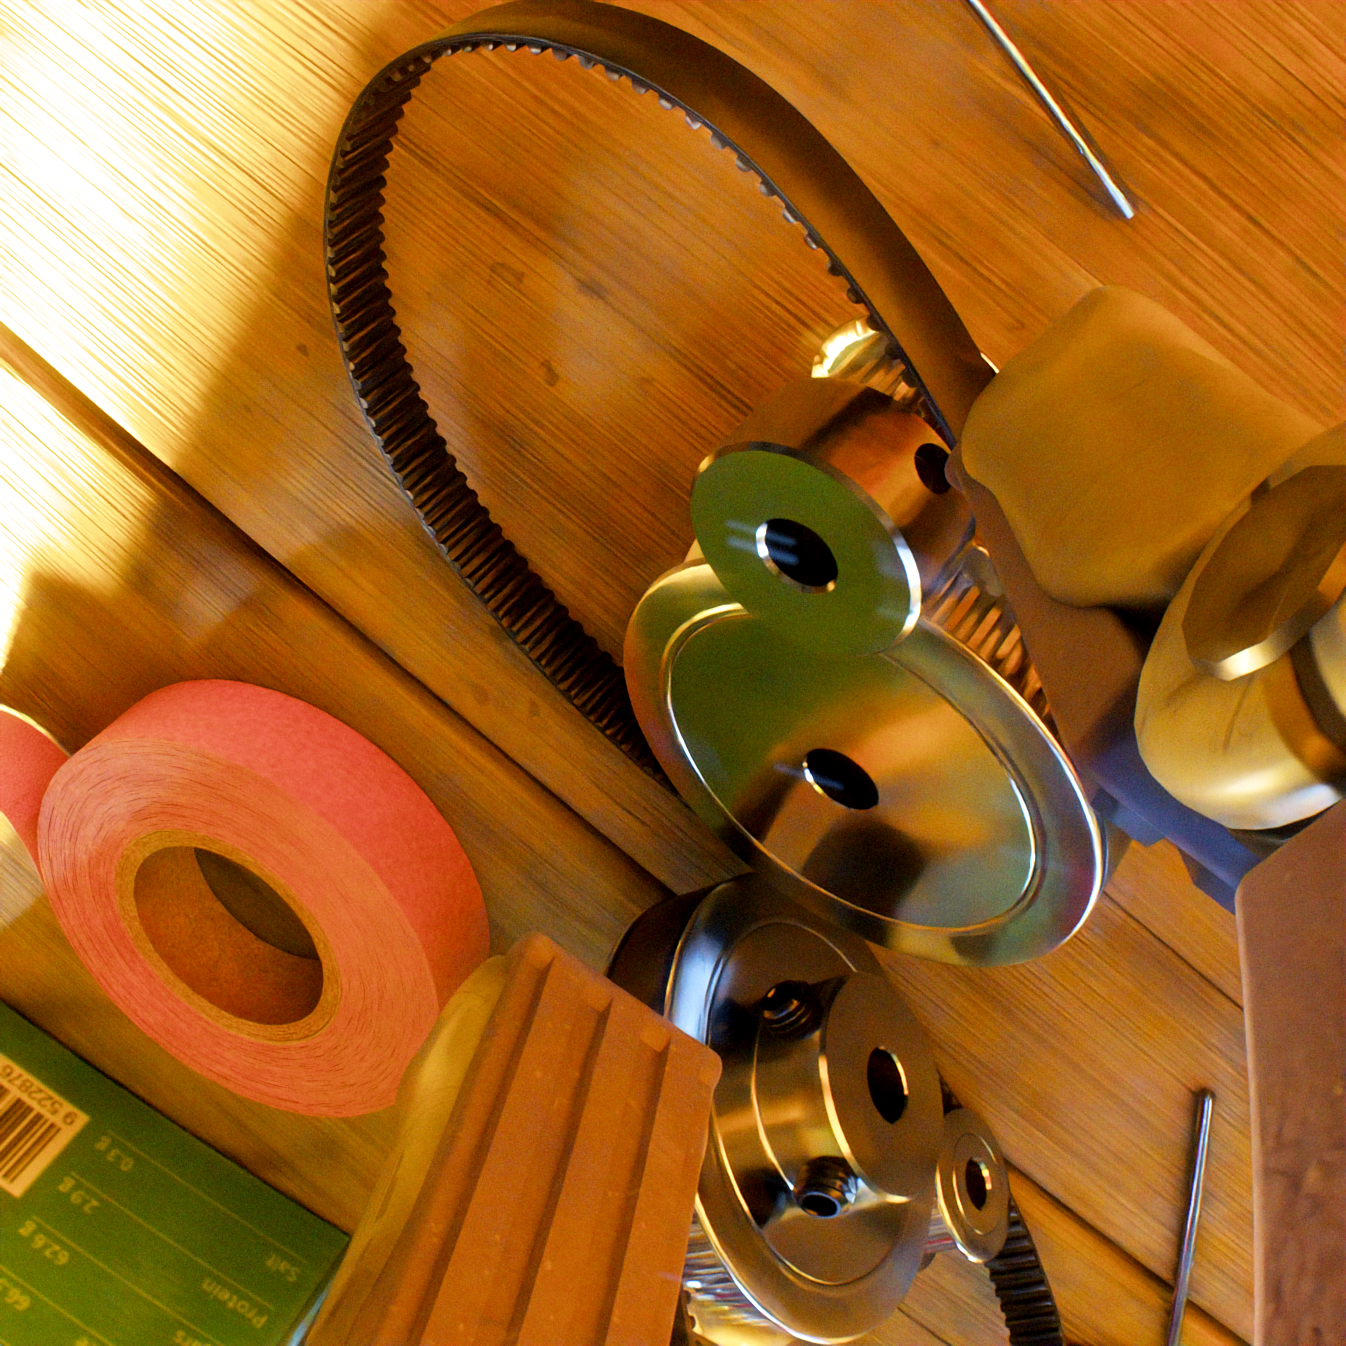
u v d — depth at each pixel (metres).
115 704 0.168
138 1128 0.197
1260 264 0.094
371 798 0.145
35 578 0.166
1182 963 0.117
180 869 0.169
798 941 0.123
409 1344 0.056
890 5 0.100
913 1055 0.115
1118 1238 0.132
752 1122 0.107
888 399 0.081
